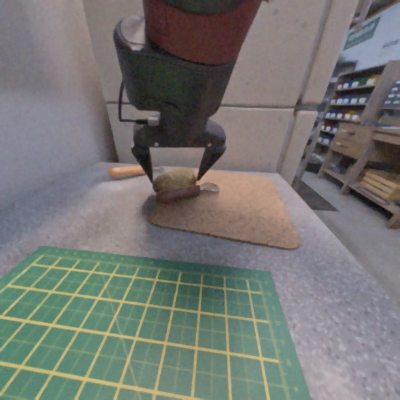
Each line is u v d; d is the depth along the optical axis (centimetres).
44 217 26.8
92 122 51.6
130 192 34.9
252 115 43.1
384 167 225.8
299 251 21.7
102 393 10.5
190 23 10.0
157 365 11.7
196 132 19.5
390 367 12.1
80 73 45.7
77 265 18.7
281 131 44.2
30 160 34.9
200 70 12.4
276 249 21.9
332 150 258.3
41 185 37.6
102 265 18.8
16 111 31.8
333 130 296.3
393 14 230.0
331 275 18.7
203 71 12.6
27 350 12.2
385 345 13.2
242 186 37.8
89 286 16.6
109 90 44.3
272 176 44.8
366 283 17.9
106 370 11.4
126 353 12.2
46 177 38.6
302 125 42.9
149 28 11.6
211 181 39.9
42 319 14.0
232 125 44.9
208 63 12.1
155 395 10.5
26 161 34.2
